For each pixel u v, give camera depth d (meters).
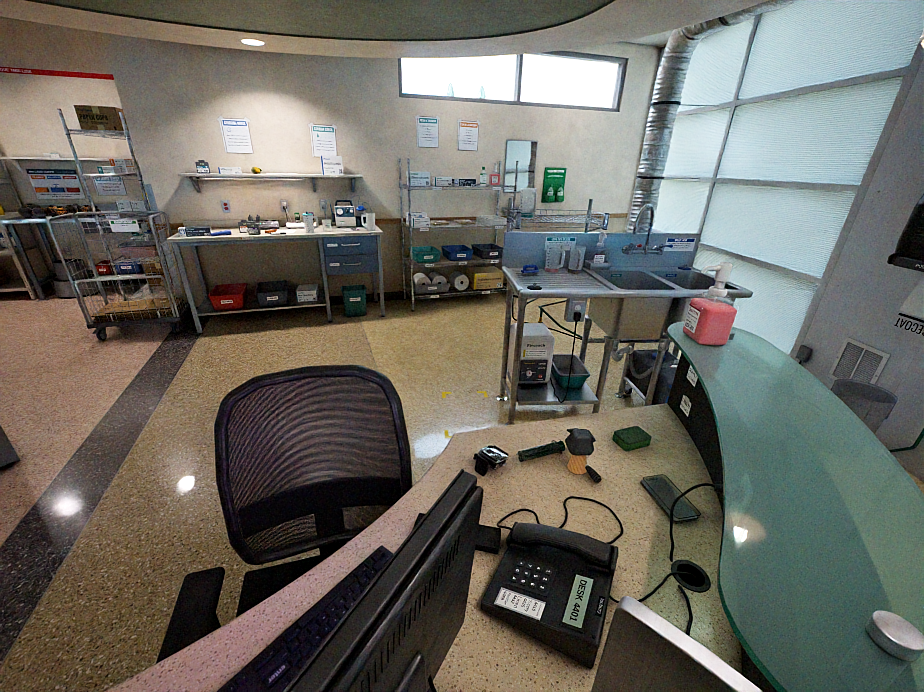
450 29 2.796
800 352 2.880
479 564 0.853
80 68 4.362
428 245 4.763
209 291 4.215
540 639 0.708
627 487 1.065
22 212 4.294
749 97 3.427
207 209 3.918
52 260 4.896
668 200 4.595
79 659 1.345
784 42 3.085
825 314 2.727
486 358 3.474
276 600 0.775
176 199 3.807
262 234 3.695
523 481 1.078
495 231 4.921
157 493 2.014
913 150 2.223
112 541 1.759
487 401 2.848
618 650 0.404
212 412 2.663
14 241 4.577
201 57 3.457
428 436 2.472
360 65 3.839
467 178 4.592
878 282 2.404
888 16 2.392
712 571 0.848
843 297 2.607
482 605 0.754
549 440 1.240
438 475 1.093
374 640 0.352
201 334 3.832
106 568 1.643
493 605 0.743
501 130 4.496
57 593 1.546
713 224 3.875
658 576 0.835
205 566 1.659
